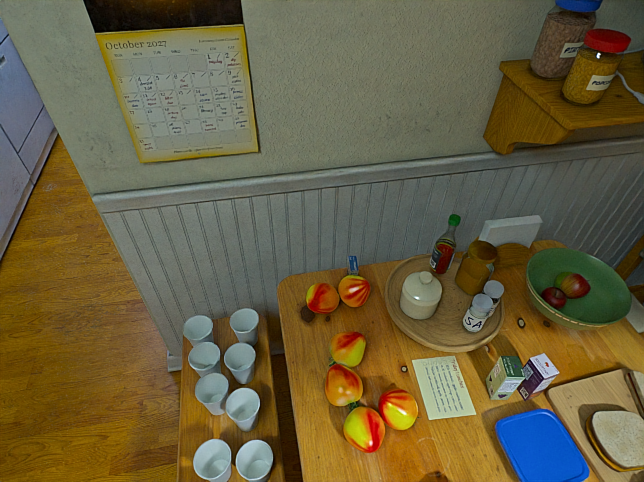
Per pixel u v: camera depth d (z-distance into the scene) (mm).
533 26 992
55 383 1726
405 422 829
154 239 1245
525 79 971
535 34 1008
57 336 1879
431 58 1003
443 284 1109
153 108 954
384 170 1193
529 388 896
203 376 1152
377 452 848
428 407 912
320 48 938
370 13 904
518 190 1381
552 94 921
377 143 1151
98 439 1575
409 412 831
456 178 1292
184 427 1171
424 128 1144
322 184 1202
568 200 1465
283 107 1024
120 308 1985
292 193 1215
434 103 1094
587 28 884
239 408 1177
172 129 996
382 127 1117
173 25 850
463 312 1048
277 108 1023
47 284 2081
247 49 911
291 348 1010
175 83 925
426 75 1033
